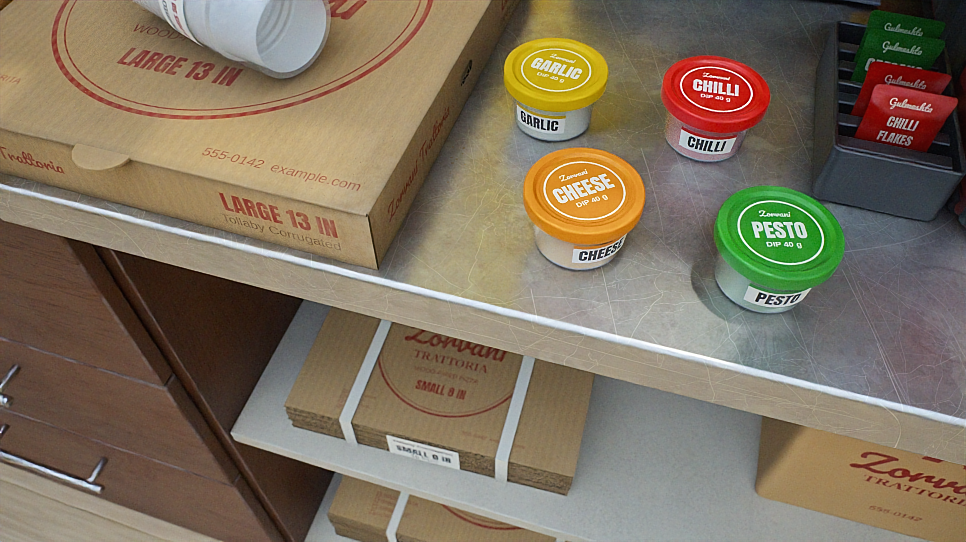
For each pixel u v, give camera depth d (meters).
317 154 0.414
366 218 0.390
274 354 0.861
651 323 0.400
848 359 0.384
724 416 0.805
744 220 0.393
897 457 0.622
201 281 0.682
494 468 0.741
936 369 0.380
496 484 0.761
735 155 0.480
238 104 0.442
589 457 0.778
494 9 0.525
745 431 0.794
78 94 0.451
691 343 0.392
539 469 0.716
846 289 0.412
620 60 0.544
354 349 0.802
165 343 0.655
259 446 0.804
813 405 0.385
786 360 0.385
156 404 0.724
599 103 0.513
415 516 1.035
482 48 0.520
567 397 0.762
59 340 0.672
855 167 0.427
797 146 0.485
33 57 0.476
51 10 0.510
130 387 0.709
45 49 0.481
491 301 0.410
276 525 1.023
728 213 0.394
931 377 0.377
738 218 0.394
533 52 0.486
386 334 0.811
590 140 0.490
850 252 0.429
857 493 0.687
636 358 0.401
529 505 0.747
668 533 0.727
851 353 0.387
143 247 0.471
